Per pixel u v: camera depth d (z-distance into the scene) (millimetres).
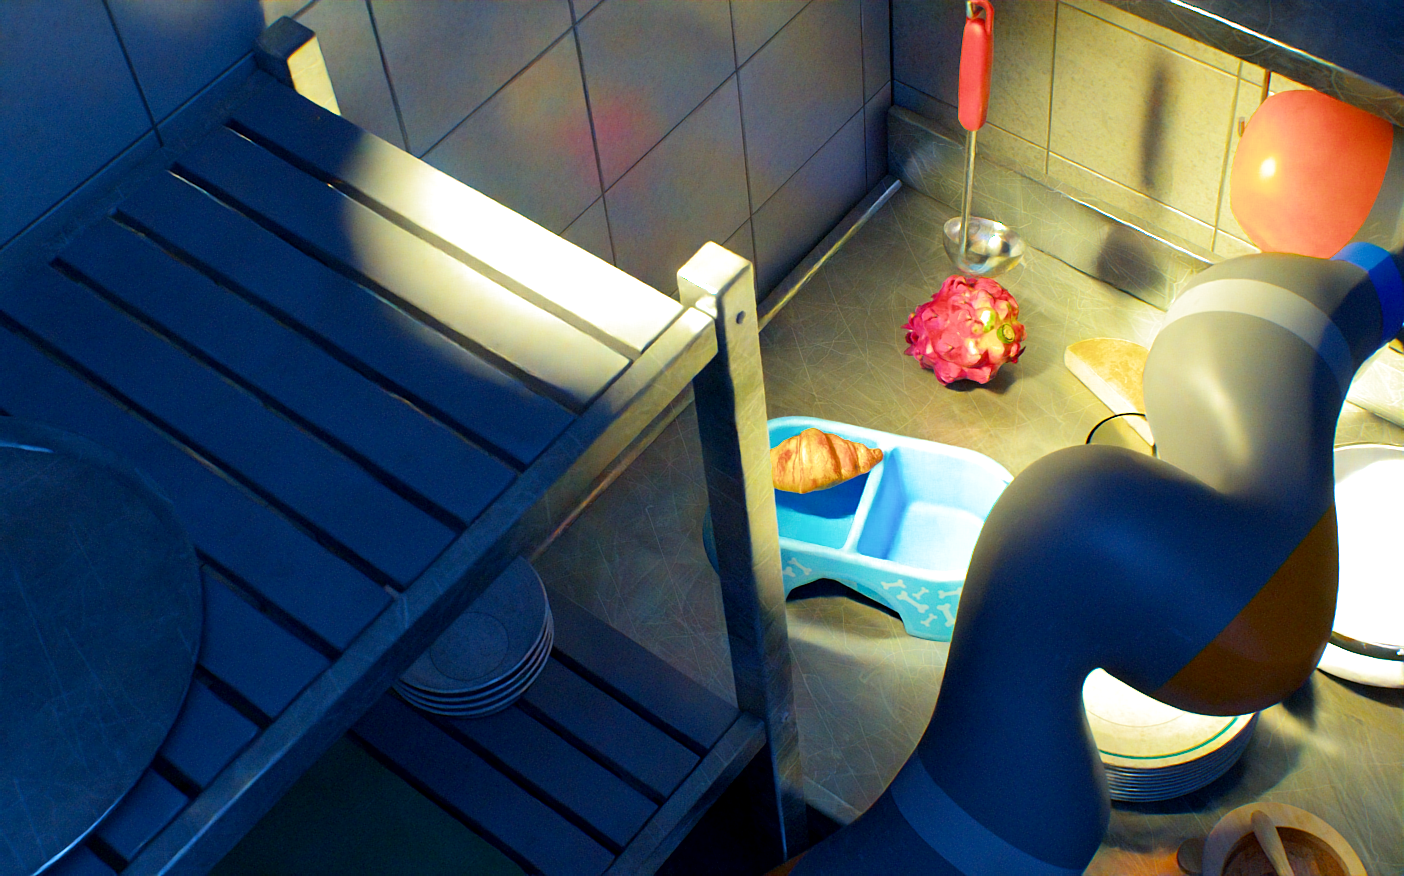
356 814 1602
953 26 2136
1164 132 2038
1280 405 1360
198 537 1193
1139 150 2078
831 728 1902
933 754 1345
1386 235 1502
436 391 1246
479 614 1671
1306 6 1477
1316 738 1852
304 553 1179
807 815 1871
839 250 2272
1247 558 1280
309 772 1629
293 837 1594
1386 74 1427
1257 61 1480
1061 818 1317
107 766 1098
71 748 1107
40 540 1197
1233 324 1389
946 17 2134
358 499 1200
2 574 1184
